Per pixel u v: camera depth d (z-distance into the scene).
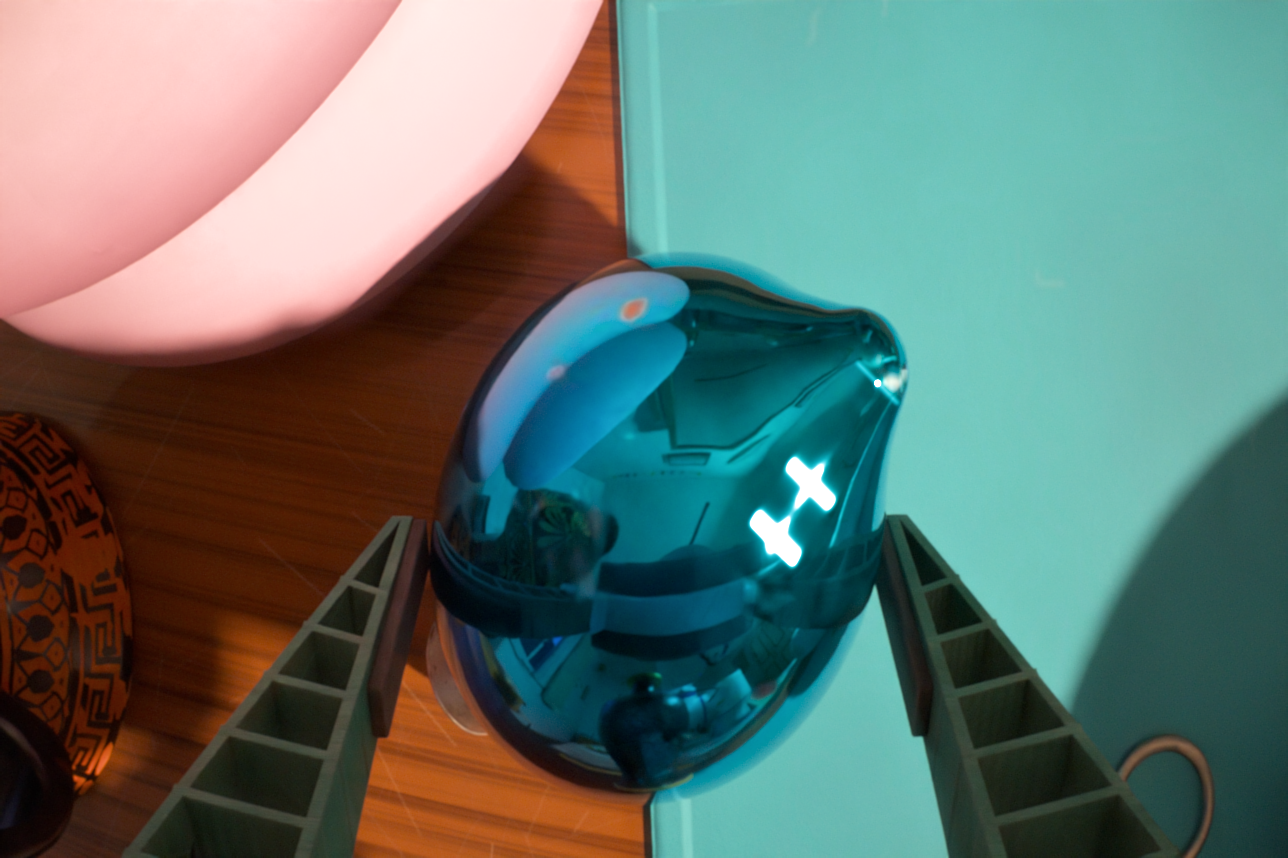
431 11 0.142
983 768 0.118
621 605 0.128
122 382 0.204
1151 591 0.177
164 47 0.097
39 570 0.184
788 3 0.185
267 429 0.200
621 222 0.191
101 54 0.095
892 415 0.130
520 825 0.193
